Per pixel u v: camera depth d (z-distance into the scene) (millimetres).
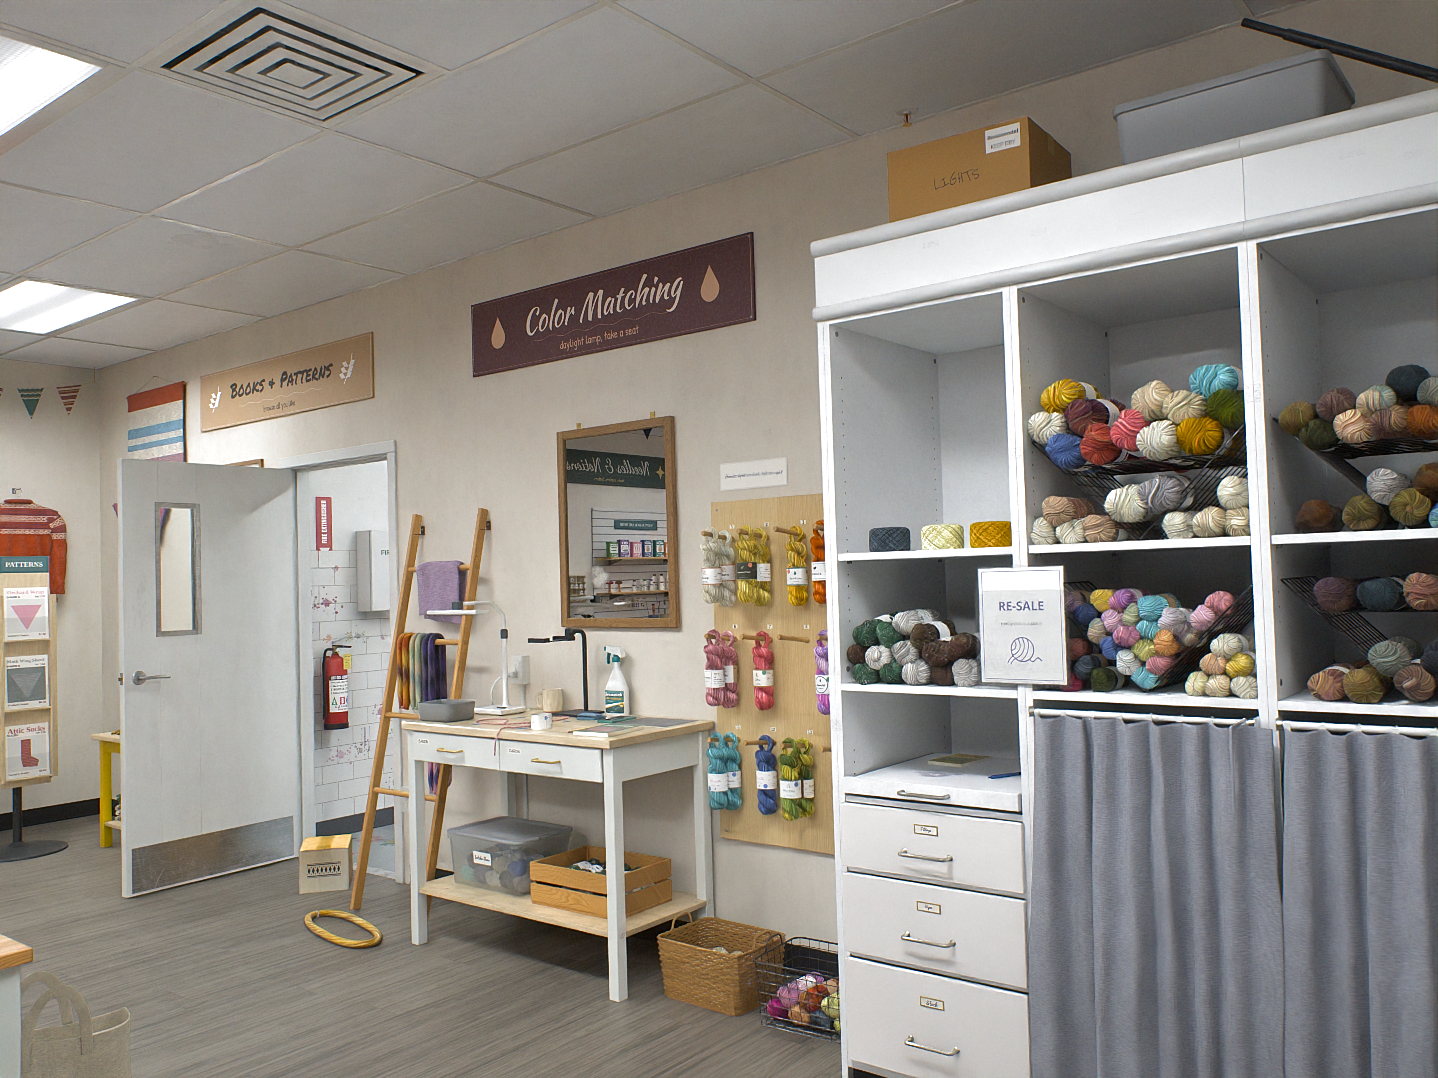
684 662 4286
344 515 6509
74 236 4625
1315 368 2874
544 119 3594
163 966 4247
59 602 7119
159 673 5341
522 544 4849
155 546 5351
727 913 4150
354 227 4613
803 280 3966
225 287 5466
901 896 2941
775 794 3940
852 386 3198
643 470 4401
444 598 5000
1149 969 2533
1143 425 2611
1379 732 2271
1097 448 2650
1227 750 2399
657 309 4368
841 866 3077
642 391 4429
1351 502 2346
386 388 5452
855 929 3026
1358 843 2293
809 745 3850
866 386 3258
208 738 5519
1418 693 2254
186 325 6221
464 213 4480
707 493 4224
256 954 4354
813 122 3681
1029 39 3147
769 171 4060
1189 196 2527
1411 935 2199
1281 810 2405
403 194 4241
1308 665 2660
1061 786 2662
